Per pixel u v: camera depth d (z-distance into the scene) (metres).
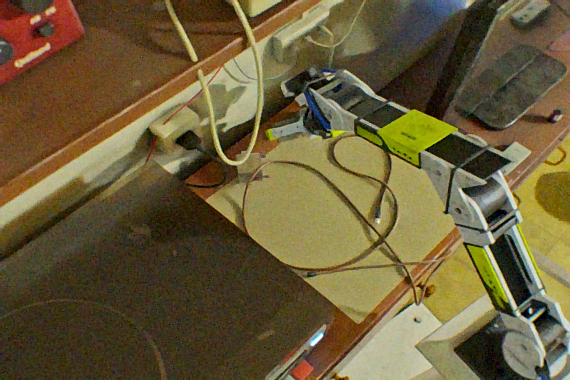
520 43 1.120
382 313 0.901
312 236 0.944
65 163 0.402
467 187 0.679
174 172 1.021
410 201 0.988
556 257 1.803
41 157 0.386
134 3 0.472
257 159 0.990
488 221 0.740
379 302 0.886
